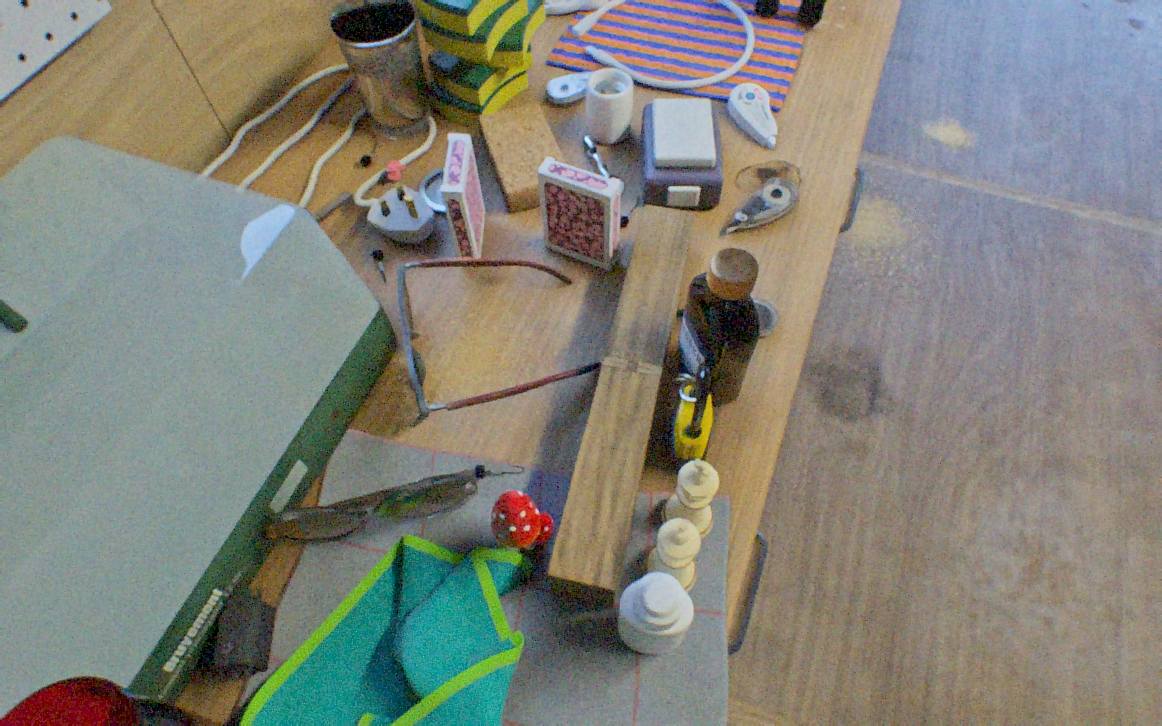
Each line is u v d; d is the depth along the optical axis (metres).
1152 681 1.249
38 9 0.498
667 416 0.551
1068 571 1.352
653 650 0.444
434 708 0.418
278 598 0.485
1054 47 2.179
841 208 0.661
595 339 0.590
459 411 0.558
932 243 1.783
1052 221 1.812
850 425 1.523
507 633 0.467
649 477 0.525
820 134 0.714
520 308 0.609
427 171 0.699
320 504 0.518
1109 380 1.566
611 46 0.790
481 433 0.547
